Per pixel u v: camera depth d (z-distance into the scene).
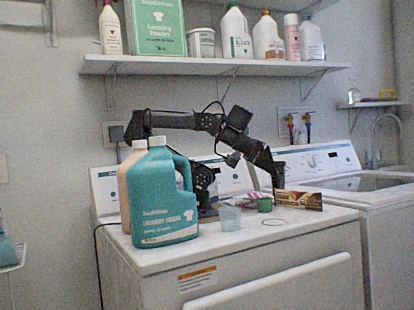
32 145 1.318
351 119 2.122
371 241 1.043
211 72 1.592
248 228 0.912
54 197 1.356
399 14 2.251
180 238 0.831
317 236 0.940
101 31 1.221
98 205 1.217
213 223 0.995
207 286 0.784
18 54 1.292
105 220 1.154
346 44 2.099
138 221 0.804
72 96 1.382
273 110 1.848
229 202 1.228
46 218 1.344
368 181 1.629
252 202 1.196
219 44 1.690
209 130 1.028
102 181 1.252
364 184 1.635
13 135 1.288
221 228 0.934
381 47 2.249
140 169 0.799
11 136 1.285
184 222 0.836
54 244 1.358
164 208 0.811
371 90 2.209
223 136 1.025
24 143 1.305
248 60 1.472
